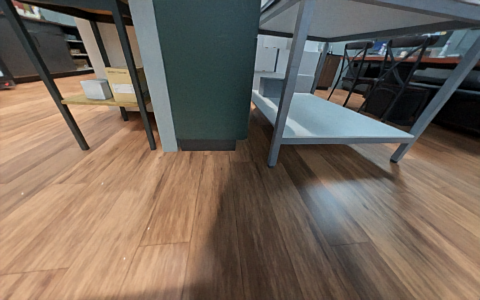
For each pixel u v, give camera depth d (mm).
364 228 665
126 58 755
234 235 593
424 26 973
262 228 627
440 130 1946
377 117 2236
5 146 952
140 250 523
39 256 486
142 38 711
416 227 690
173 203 695
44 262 474
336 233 634
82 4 642
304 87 2369
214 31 732
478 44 776
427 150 1401
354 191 858
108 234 559
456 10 656
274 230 624
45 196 673
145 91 986
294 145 1275
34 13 2417
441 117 2002
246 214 677
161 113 904
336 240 609
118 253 511
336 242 602
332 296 460
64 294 418
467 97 1770
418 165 1159
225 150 1114
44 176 770
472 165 1227
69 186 730
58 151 952
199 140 1043
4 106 1484
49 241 525
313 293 462
